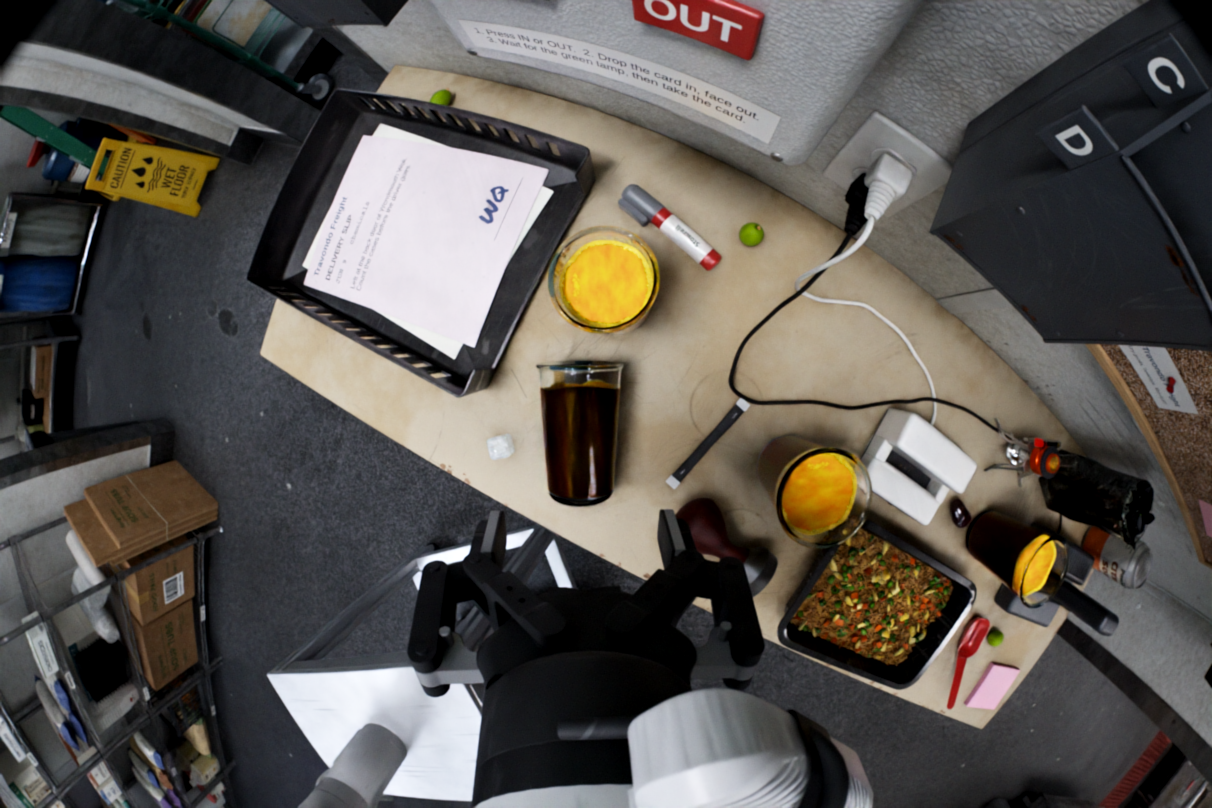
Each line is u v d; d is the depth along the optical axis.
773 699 1.359
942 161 0.192
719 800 0.059
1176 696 0.283
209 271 1.244
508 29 0.138
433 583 0.186
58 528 0.819
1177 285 0.057
